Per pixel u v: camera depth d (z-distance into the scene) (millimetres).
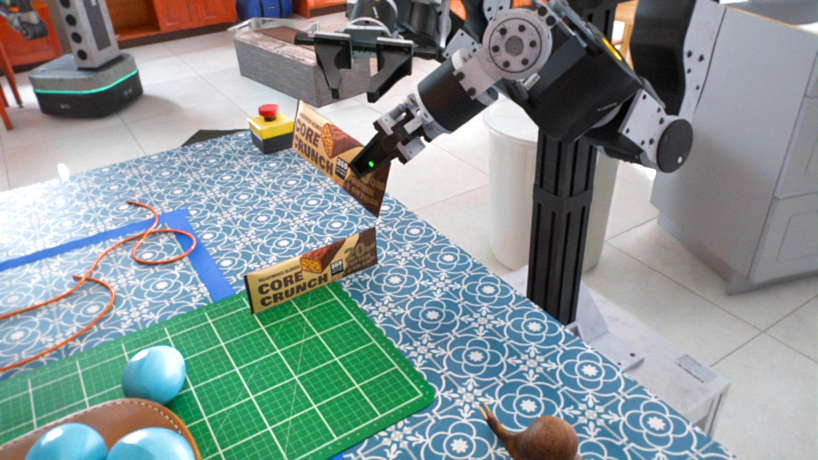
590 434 596
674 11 597
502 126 1908
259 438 605
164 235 944
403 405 633
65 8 3250
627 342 1102
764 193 1713
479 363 684
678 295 1948
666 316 1865
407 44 719
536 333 721
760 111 1676
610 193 1956
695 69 621
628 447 582
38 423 633
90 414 558
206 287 825
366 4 749
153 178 1115
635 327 1134
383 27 732
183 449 465
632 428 600
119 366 699
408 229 929
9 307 807
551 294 969
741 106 1739
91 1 3340
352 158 626
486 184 2635
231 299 796
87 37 3330
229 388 663
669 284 1997
